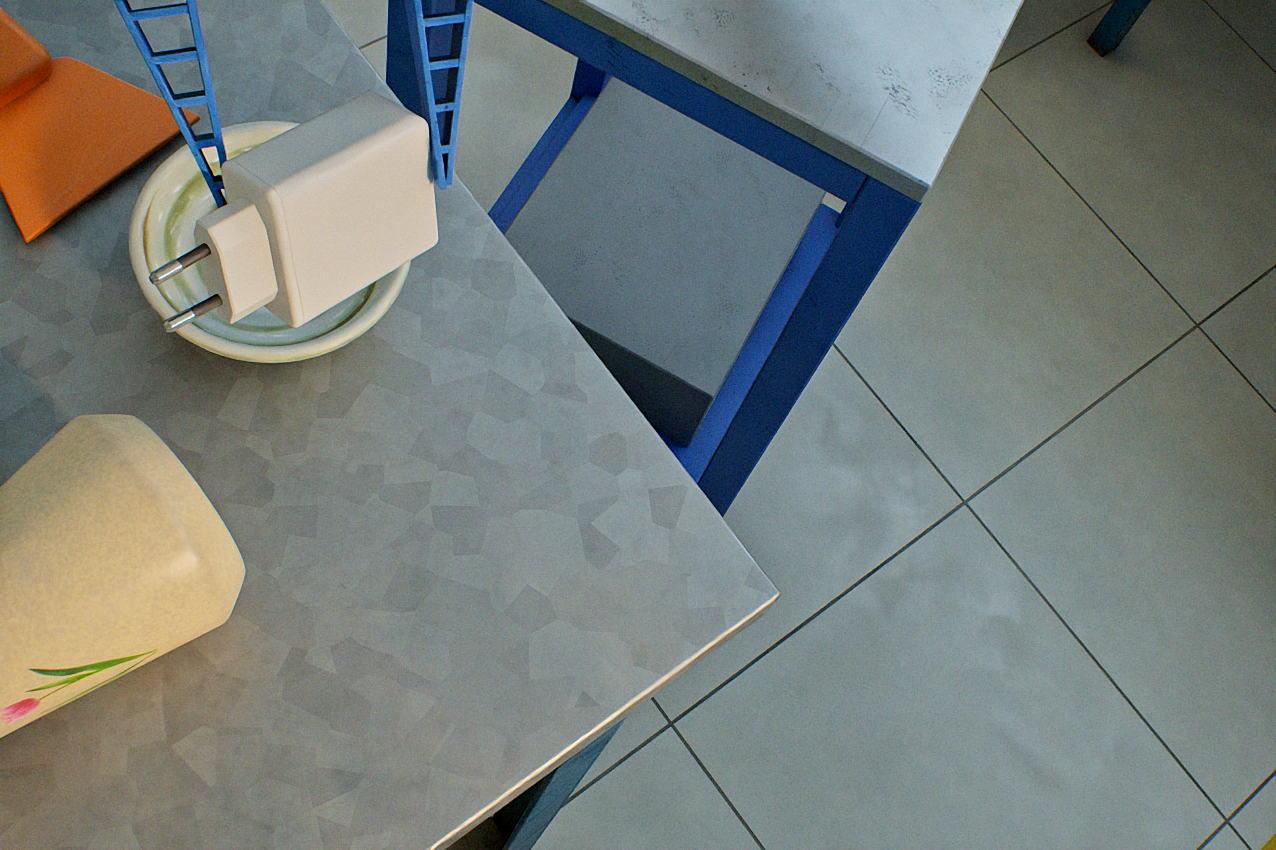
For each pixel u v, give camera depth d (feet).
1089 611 4.584
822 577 4.458
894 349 4.882
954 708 4.351
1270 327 5.244
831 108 2.388
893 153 2.370
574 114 4.449
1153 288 5.217
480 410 1.581
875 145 2.371
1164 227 5.357
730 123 2.470
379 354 1.588
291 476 1.506
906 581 4.507
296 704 1.404
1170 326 5.155
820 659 4.338
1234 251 5.372
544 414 1.594
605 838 3.984
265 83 1.717
